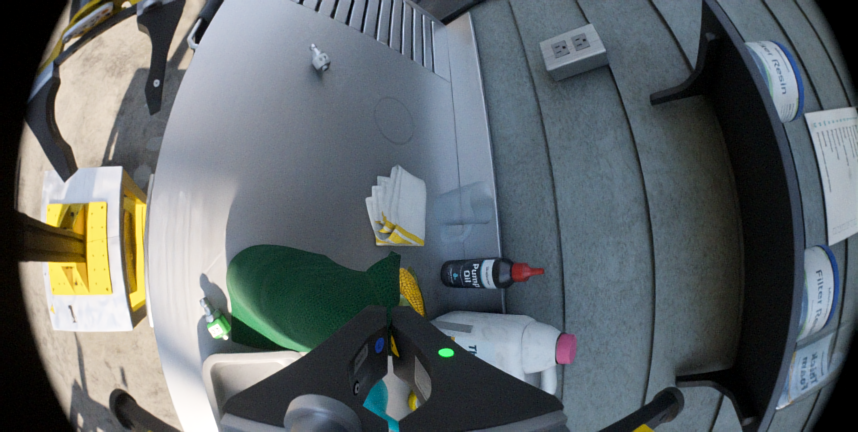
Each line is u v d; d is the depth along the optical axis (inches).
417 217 16.26
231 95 9.07
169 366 5.21
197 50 7.35
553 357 11.59
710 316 9.18
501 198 19.68
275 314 5.80
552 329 12.55
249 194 9.67
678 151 11.52
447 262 18.40
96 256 7.60
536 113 18.47
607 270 14.18
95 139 12.77
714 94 8.63
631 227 13.54
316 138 12.62
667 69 11.67
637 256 13.11
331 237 12.60
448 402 2.23
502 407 2.14
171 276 6.39
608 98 14.78
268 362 8.73
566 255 15.93
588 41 13.82
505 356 12.53
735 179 8.54
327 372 2.49
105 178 9.09
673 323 10.70
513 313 18.06
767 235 5.31
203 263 7.64
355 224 13.80
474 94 21.28
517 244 18.54
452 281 17.44
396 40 18.35
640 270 12.88
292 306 5.58
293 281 6.25
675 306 10.83
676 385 8.95
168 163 6.72
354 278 6.79
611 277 13.97
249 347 8.36
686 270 10.73
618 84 13.96
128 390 11.03
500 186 19.83
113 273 9.14
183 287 6.73
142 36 16.71
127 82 16.65
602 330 13.76
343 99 14.12
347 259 13.09
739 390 4.83
